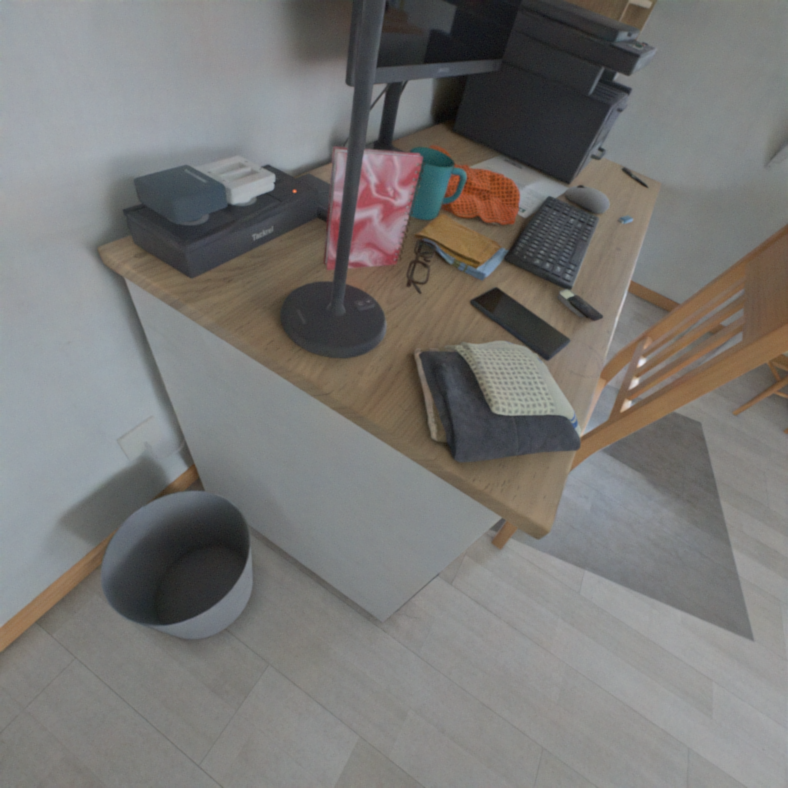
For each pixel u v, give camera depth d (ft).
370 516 1.995
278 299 1.677
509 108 3.252
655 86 5.814
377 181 1.642
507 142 3.408
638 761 2.984
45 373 1.866
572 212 2.902
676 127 5.970
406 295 1.899
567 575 3.779
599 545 4.060
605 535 4.150
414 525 1.808
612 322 2.172
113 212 1.740
